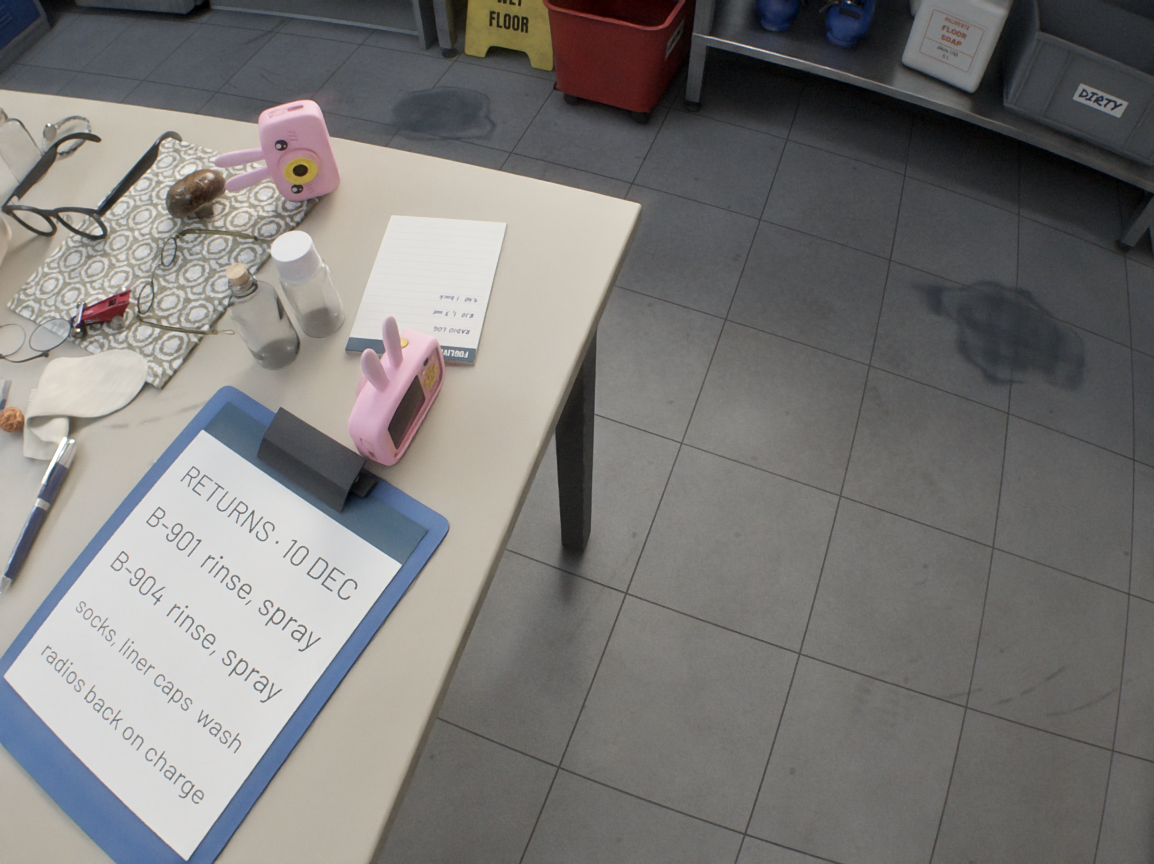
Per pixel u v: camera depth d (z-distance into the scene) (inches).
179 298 24.97
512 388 23.25
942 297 61.93
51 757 17.62
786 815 43.04
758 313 60.98
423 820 43.13
